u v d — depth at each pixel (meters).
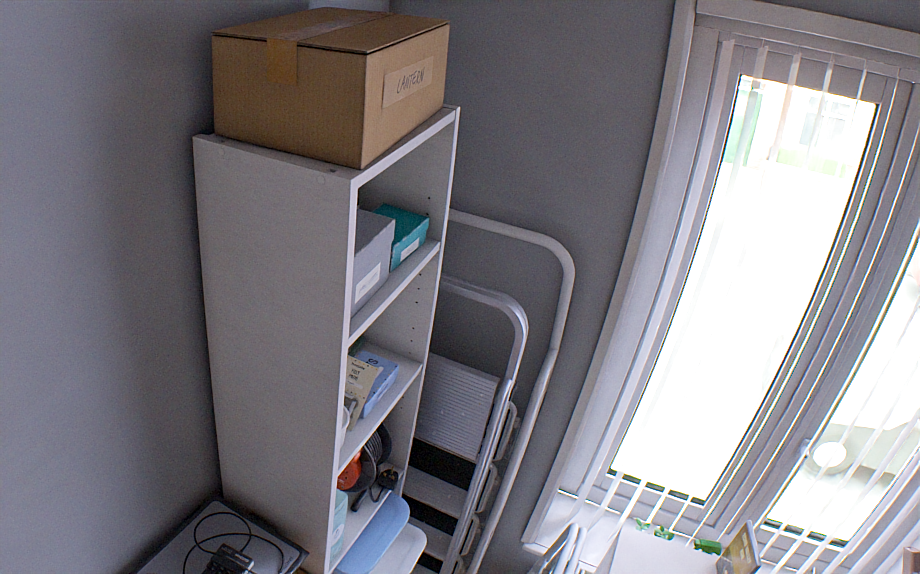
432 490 1.472
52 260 0.744
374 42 0.761
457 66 1.321
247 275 0.910
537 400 1.274
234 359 1.002
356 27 0.872
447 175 1.071
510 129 1.286
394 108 0.825
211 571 0.976
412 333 1.229
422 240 1.104
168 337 0.973
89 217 0.783
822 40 0.895
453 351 1.559
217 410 1.093
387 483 1.306
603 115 1.145
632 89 1.091
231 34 0.818
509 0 1.199
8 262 0.687
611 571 1.131
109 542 0.944
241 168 0.847
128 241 0.853
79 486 0.857
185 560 0.997
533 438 1.473
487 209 1.379
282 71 0.786
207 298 0.993
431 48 0.914
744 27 0.993
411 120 0.897
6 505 0.737
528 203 1.309
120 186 0.819
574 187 1.229
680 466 1.335
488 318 1.461
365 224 0.943
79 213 0.768
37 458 0.775
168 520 1.085
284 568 0.995
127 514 0.972
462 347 1.537
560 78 1.181
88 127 0.751
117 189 0.816
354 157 0.766
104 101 0.764
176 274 0.958
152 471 1.010
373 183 1.178
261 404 0.998
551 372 1.364
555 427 1.420
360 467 1.221
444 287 1.278
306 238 0.811
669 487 1.386
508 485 1.381
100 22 0.729
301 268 0.834
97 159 0.775
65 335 0.785
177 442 1.056
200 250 0.963
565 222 1.264
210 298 0.988
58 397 0.792
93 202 0.784
